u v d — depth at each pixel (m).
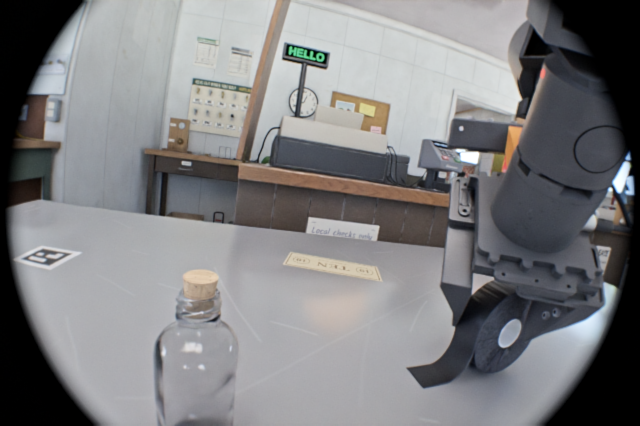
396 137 2.985
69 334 0.183
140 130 2.047
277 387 0.183
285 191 0.713
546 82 0.108
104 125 1.524
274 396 0.174
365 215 0.772
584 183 0.113
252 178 0.666
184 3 2.324
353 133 0.932
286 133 0.886
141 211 2.283
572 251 0.152
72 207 0.528
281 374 0.196
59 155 1.175
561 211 0.130
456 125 0.234
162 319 0.235
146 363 0.179
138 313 0.235
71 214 0.480
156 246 0.408
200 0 2.349
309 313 0.291
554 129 0.111
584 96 0.091
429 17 2.565
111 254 0.347
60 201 1.211
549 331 0.180
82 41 1.129
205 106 2.527
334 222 0.755
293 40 2.595
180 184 2.615
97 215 0.507
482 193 0.195
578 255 0.149
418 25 2.759
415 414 0.173
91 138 1.409
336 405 0.174
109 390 0.147
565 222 0.133
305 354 0.224
